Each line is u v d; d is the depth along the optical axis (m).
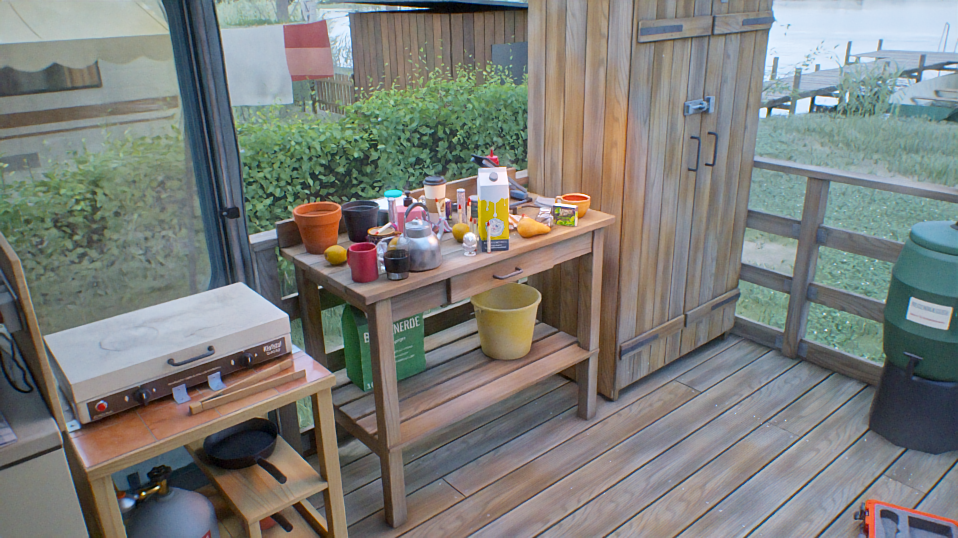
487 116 5.678
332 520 2.045
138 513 1.891
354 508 2.447
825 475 2.543
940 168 8.438
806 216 3.094
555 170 2.915
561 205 2.513
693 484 2.516
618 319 2.860
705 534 2.287
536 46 2.819
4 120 5.937
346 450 2.756
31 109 6.042
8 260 1.369
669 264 2.979
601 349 2.976
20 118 6.005
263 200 4.629
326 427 1.938
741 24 2.814
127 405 1.715
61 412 1.482
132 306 4.319
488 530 2.330
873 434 2.762
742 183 3.180
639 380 3.185
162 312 1.973
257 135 4.463
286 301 2.498
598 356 3.001
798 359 3.320
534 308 2.683
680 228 2.958
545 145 2.923
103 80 6.330
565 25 2.680
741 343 3.482
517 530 2.326
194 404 1.719
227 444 2.163
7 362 1.705
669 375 3.218
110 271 4.087
